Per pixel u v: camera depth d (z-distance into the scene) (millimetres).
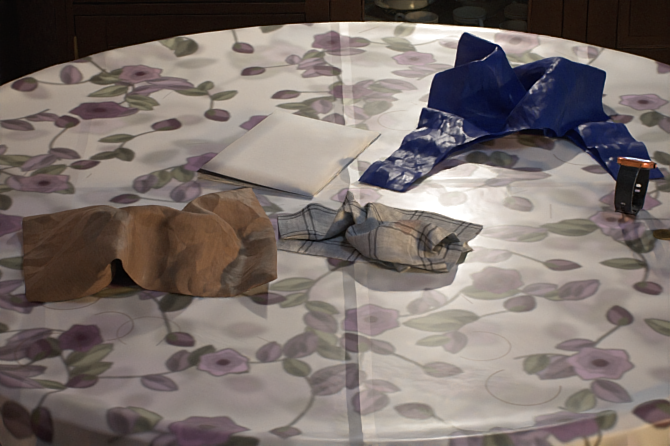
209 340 1908
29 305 1977
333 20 3250
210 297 1992
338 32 2706
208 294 1992
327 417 1773
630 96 2495
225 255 2043
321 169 2277
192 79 2559
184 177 2269
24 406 1786
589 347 1891
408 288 2008
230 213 2112
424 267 2036
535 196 2215
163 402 1799
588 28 3264
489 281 2021
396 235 2059
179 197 2217
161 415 1769
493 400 1800
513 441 1717
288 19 3248
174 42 2661
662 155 2320
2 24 3484
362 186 2243
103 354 1883
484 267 2051
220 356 1879
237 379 1838
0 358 1870
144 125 2415
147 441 1730
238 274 2035
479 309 1965
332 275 2036
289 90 2521
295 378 1839
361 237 2066
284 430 1746
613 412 1758
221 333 1921
